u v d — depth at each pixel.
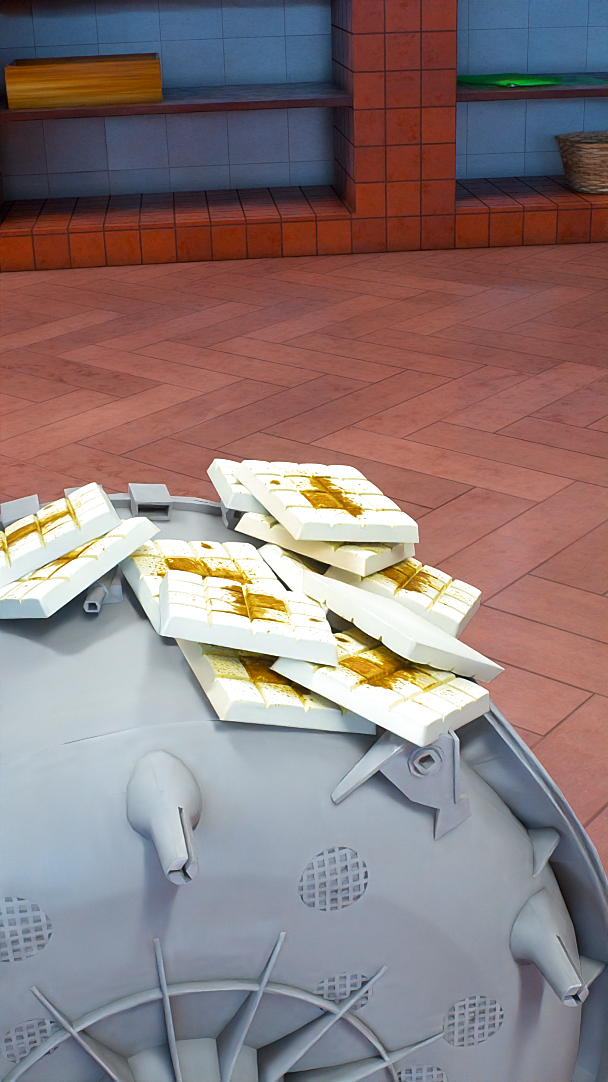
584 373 2.902
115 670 0.703
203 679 0.674
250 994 0.691
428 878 0.687
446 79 3.893
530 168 4.575
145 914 0.648
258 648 0.669
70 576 0.728
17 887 0.629
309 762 0.668
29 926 0.632
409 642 0.692
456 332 3.232
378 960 0.695
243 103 3.887
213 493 2.331
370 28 3.816
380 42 3.834
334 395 2.811
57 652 0.724
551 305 3.443
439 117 3.935
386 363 3.012
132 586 0.760
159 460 2.488
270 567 0.839
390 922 0.686
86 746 0.651
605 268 3.811
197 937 0.661
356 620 0.718
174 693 0.681
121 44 4.291
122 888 0.637
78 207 4.283
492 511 2.221
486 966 0.714
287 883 0.660
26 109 3.894
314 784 0.664
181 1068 0.704
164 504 0.873
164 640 0.730
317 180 4.526
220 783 0.649
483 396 2.776
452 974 0.711
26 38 4.256
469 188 4.385
